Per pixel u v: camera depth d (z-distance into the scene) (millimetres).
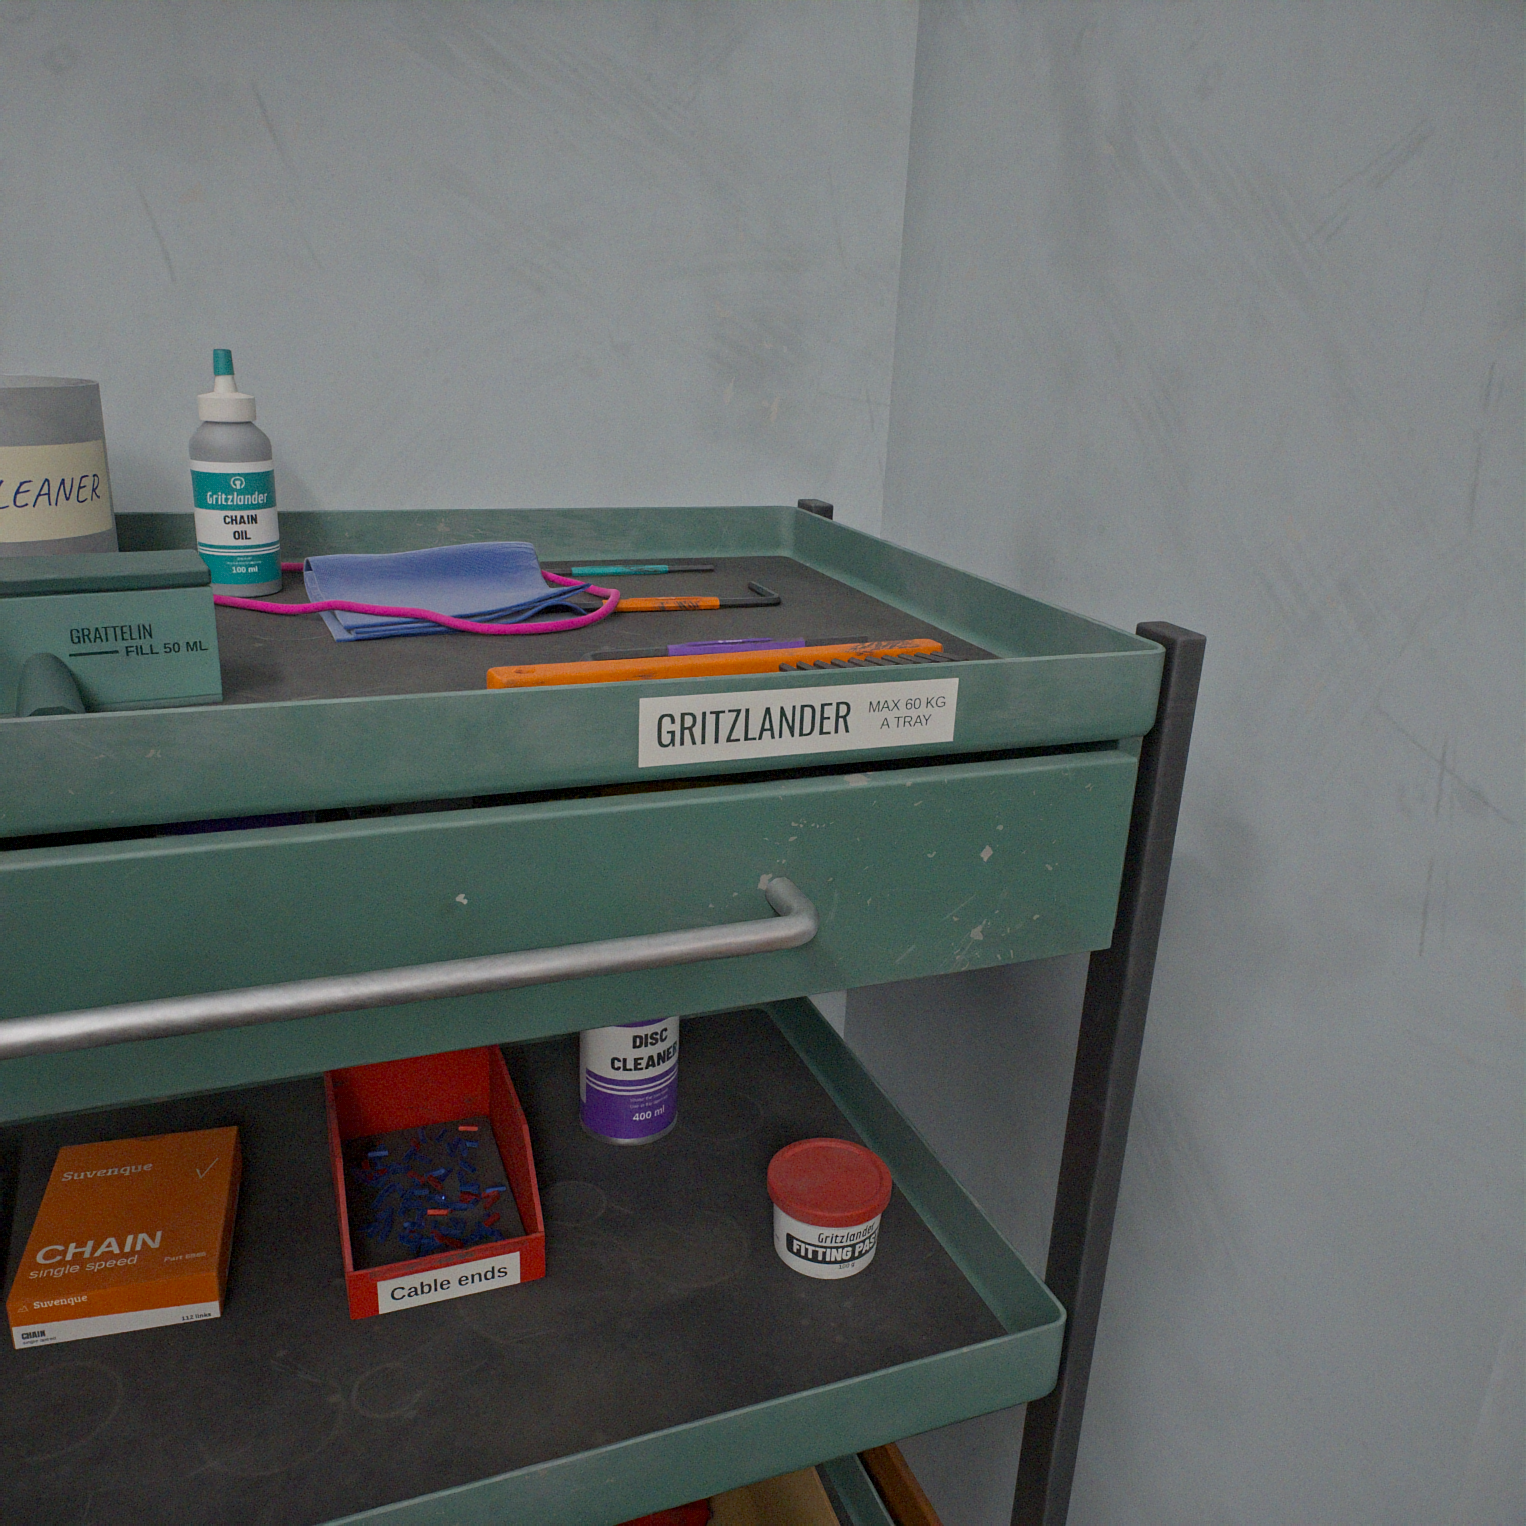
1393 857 562
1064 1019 809
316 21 753
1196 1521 726
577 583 765
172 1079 438
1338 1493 623
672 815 475
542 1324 700
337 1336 685
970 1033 922
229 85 748
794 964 516
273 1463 609
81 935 412
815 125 875
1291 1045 628
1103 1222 647
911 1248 770
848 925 520
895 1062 1040
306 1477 603
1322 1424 629
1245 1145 664
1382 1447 594
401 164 793
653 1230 775
